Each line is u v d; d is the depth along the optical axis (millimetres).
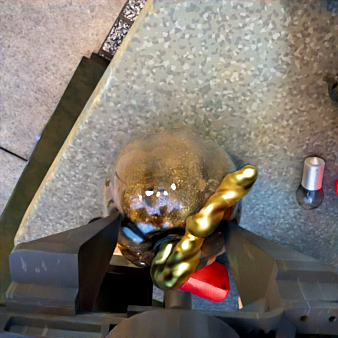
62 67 1198
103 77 280
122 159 243
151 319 124
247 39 234
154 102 263
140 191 221
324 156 291
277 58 241
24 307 147
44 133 748
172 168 223
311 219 336
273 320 142
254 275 175
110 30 1121
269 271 159
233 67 246
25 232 350
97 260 180
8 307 147
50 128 769
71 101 878
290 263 152
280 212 330
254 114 268
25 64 1190
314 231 346
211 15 225
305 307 140
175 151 230
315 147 286
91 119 272
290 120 271
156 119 271
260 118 270
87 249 161
